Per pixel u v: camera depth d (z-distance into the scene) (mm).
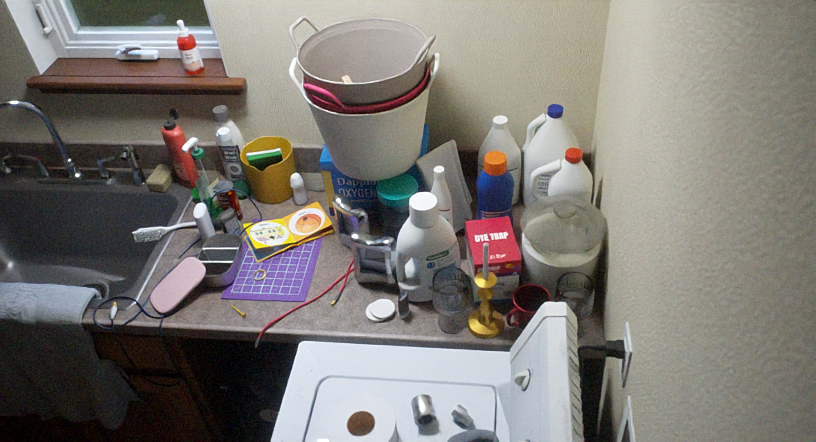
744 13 708
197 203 2059
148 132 2127
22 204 2197
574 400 1307
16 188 2159
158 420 2043
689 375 876
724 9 776
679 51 978
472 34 1790
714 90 805
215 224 1951
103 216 2191
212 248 1840
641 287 1200
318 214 1948
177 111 1978
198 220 1847
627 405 1273
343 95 1571
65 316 1734
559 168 1717
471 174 2073
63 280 2273
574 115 1921
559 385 1312
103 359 1843
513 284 1666
